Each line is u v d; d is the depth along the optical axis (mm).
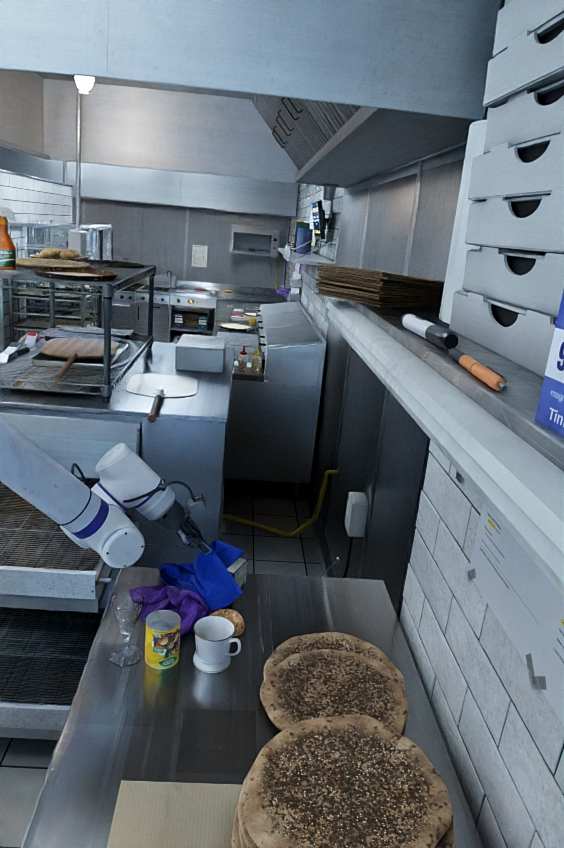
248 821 853
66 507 1264
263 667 1386
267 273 8887
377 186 2905
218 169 3758
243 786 950
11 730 1955
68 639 2399
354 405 3090
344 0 1279
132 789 1051
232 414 4166
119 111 3627
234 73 1312
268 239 8698
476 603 1155
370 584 1763
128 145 3688
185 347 2785
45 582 1781
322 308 4569
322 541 3780
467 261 695
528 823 897
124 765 1098
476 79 1340
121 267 2806
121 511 1452
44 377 2237
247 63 1308
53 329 3137
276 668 1343
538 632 912
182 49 1292
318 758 970
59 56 1283
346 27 1296
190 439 2206
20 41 1270
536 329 507
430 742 1217
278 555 3661
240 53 1301
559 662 846
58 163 7287
